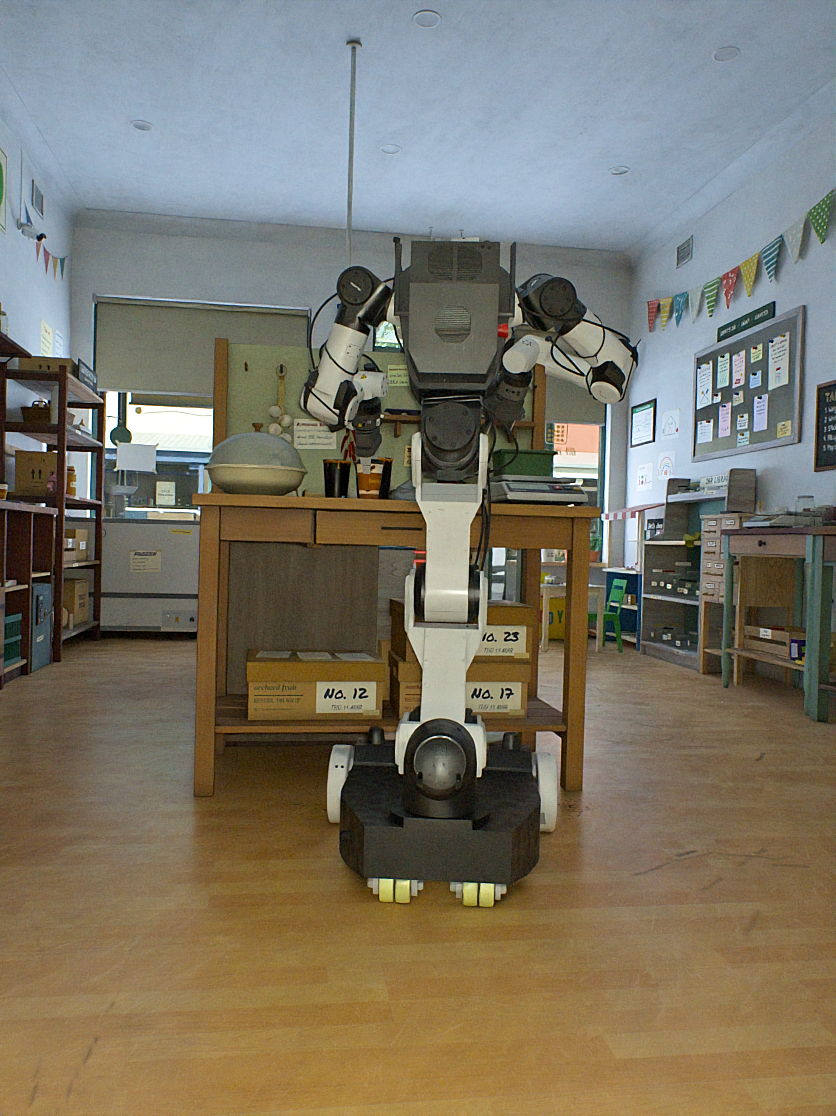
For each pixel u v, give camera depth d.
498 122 5.164
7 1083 1.184
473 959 1.575
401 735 1.948
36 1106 1.138
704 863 2.093
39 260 5.902
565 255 7.357
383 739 2.308
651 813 2.479
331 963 1.546
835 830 2.371
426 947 1.617
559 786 2.733
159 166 5.907
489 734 3.314
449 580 2.112
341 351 2.126
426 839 1.765
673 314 6.652
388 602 5.026
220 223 6.902
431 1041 1.312
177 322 6.995
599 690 4.610
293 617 3.158
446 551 2.112
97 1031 1.314
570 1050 1.298
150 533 6.285
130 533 6.265
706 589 5.273
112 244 6.843
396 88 4.810
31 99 5.043
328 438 3.113
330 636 3.179
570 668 2.674
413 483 2.118
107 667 4.944
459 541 2.107
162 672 4.816
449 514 2.101
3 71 4.733
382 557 5.015
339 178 6.022
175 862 2.006
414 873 1.767
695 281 6.307
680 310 6.455
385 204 6.461
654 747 3.311
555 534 2.669
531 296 2.037
